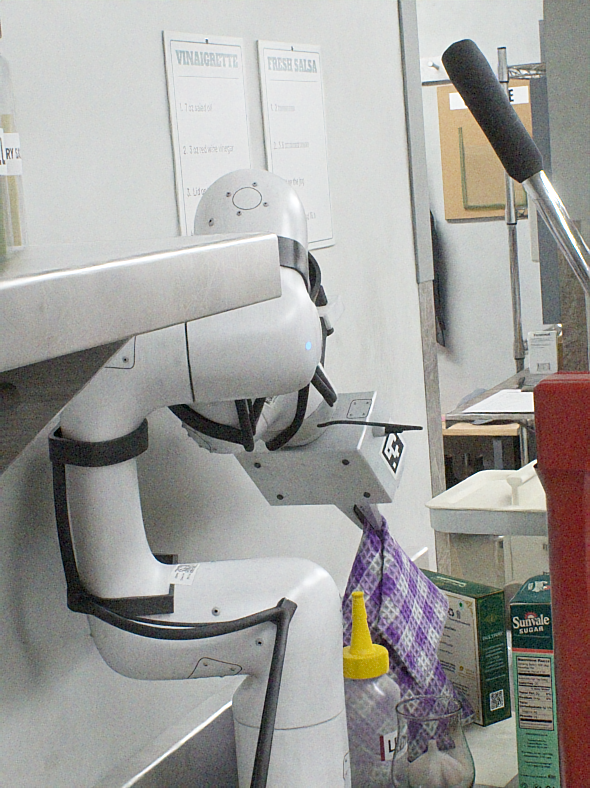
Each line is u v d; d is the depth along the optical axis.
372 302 1.763
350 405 1.332
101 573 1.050
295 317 1.013
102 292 0.675
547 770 1.341
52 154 1.159
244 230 1.038
